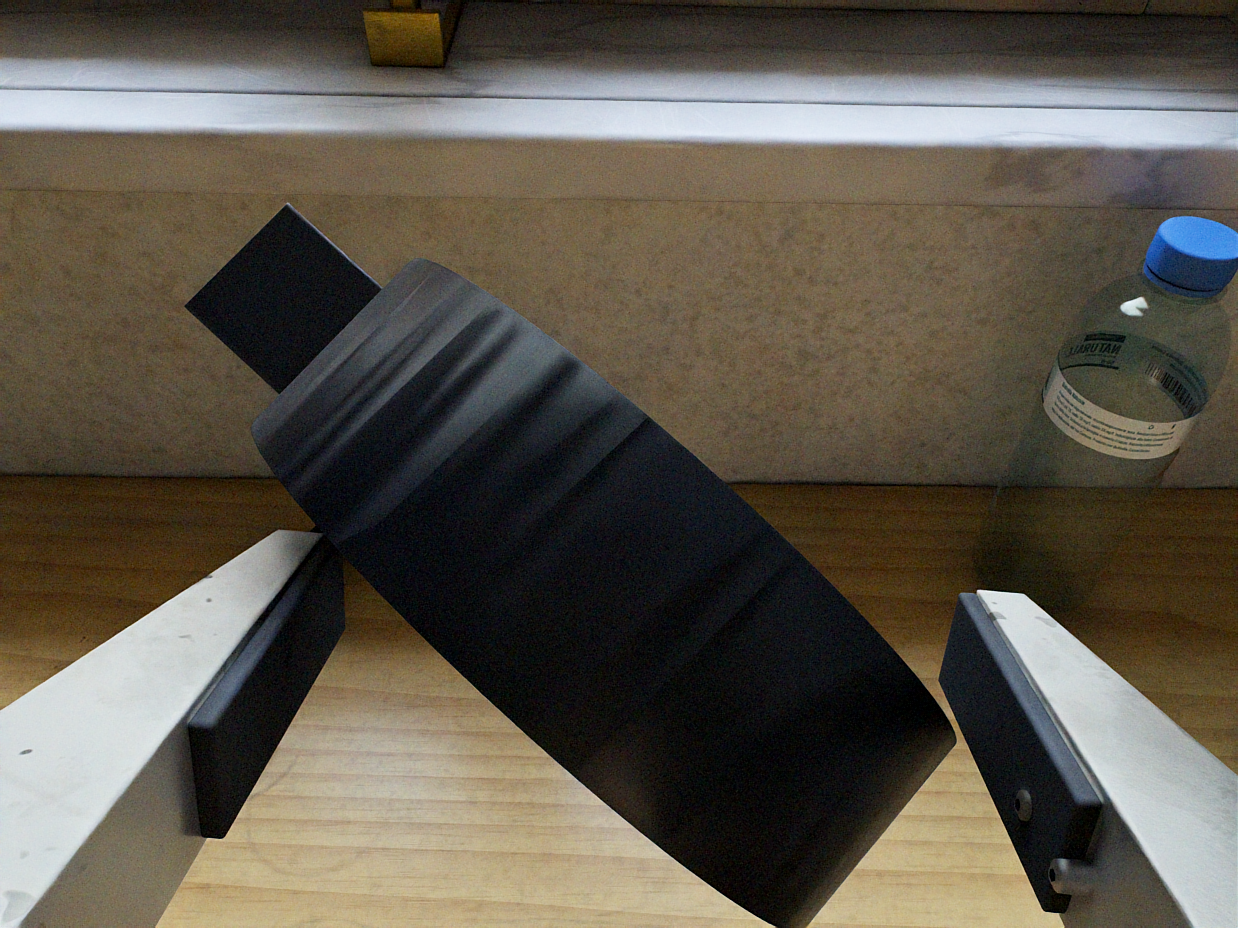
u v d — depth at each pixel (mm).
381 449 81
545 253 449
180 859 74
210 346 488
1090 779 75
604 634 74
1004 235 443
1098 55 435
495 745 438
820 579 77
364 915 384
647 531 75
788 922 88
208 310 161
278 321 161
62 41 422
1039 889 77
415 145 373
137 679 76
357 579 503
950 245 447
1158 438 395
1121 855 69
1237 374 504
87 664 77
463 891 392
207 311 161
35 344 486
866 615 493
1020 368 501
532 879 396
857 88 405
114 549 513
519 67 413
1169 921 63
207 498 541
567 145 373
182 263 452
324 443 85
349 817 413
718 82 406
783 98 397
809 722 79
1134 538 534
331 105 383
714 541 75
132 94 387
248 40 427
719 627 75
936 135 376
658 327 480
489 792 422
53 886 57
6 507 533
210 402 515
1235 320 479
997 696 89
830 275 458
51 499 538
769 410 521
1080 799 72
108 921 63
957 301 470
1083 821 73
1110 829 71
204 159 376
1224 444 541
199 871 395
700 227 439
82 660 77
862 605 498
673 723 75
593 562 75
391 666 466
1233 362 498
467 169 380
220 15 446
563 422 78
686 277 459
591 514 75
